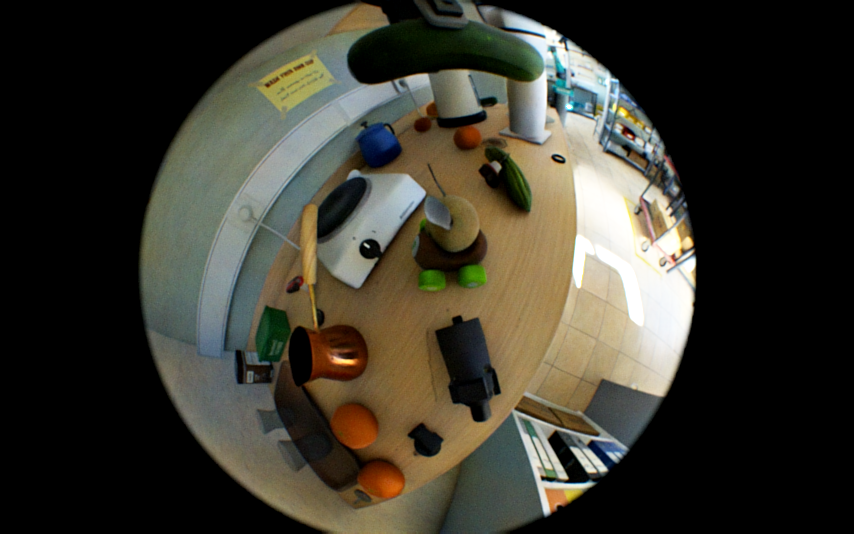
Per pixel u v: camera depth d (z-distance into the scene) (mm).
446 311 162
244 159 150
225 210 163
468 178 223
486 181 198
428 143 330
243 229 200
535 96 108
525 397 528
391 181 200
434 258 149
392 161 353
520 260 149
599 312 553
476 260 147
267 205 241
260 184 202
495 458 184
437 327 159
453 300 164
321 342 130
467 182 220
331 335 151
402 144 390
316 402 175
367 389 158
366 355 169
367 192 205
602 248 647
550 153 176
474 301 155
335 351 138
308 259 127
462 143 234
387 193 192
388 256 222
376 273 220
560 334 659
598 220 705
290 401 193
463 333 109
